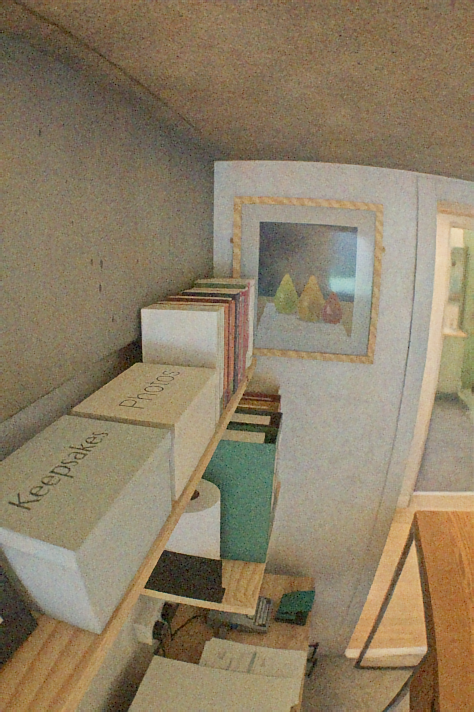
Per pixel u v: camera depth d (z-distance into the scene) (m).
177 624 1.131
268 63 0.412
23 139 0.351
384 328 1.146
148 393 0.565
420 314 1.104
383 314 1.136
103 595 0.304
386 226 1.064
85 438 0.431
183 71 0.443
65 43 0.319
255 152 0.977
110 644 0.299
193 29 0.321
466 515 1.132
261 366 1.259
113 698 0.713
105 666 0.693
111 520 0.318
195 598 0.769
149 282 0.747
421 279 1.076
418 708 0.588
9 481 0.337
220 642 1.055
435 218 1.017
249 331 1.036
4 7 0.211
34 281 0.418
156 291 0.785
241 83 0.490
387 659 1.481
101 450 0.407
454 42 0.263
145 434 0.446
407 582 1.996
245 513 0.850
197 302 0.779
